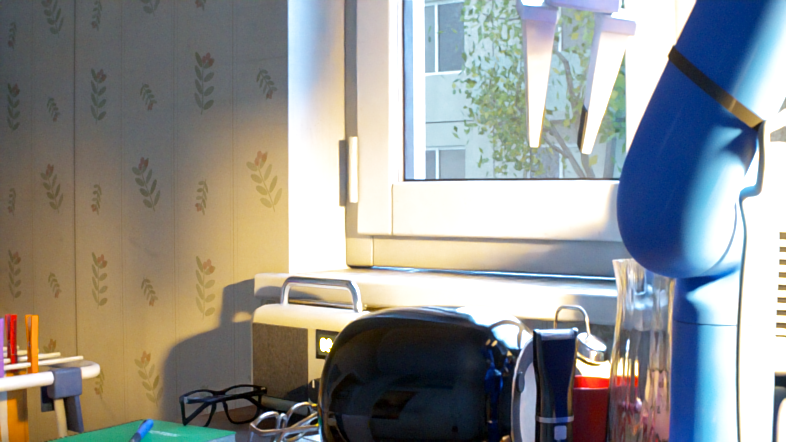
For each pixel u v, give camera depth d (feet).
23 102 6.680
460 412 3.158
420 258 5.294
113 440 4.341
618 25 3.032
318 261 5.450
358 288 4.703
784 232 3.117
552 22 3.031
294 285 4.972
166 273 5.870
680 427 2.670
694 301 2.623
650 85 4.405
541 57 3.085
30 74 6.621
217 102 5.561
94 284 6.281
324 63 5.429
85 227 6.313
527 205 4.817
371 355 3.342
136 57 5.956
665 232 2.347
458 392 3.167
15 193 6.774
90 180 6.264
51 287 6.561
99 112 6.185
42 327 6.643
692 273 2.435
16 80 6.724
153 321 5.958
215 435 4.448
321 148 5.436
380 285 4.786
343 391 3.356
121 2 6.024
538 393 3.094
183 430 4.541
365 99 5.369
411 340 3.305
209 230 5.640
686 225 2.321
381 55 5.292
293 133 5.285
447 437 3.176
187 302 5.773
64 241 6.453
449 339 3.251
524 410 3.267
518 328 3.315
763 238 2.570
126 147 6.041
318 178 5.428
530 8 3.017
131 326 6.081
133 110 5.989
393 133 5.298
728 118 2.220
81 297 6.368
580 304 4.166
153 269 5.937
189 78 5.688
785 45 2.142
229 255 5.555
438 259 5.227
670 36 4.340
